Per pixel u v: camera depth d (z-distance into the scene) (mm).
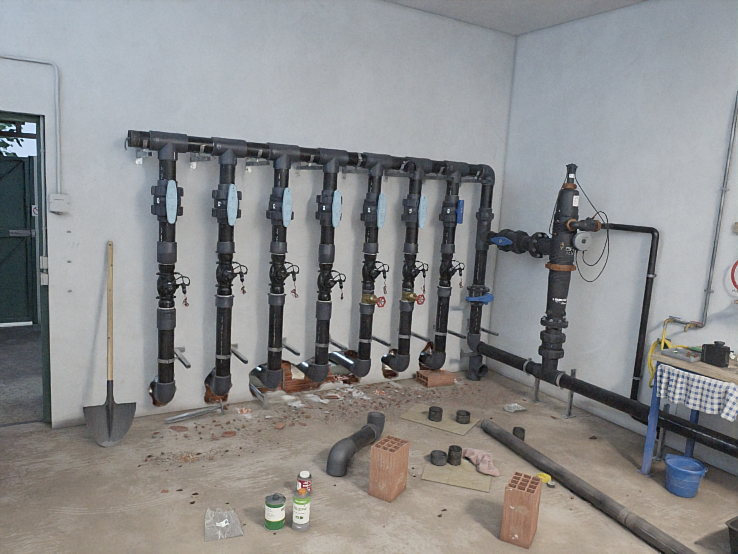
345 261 4906
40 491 3154
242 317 4509
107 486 3247
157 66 3905
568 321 5036
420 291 5373
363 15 4626
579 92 4877
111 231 3923
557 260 4536
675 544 2882
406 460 3379
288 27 4326
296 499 2919
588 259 4841
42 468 3398
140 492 3207
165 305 3944
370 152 4861
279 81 4358
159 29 3875
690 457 4052
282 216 4205
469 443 4109
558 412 4821
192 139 3863
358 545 2853
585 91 4824
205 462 3594
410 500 3300
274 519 2915
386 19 4737
